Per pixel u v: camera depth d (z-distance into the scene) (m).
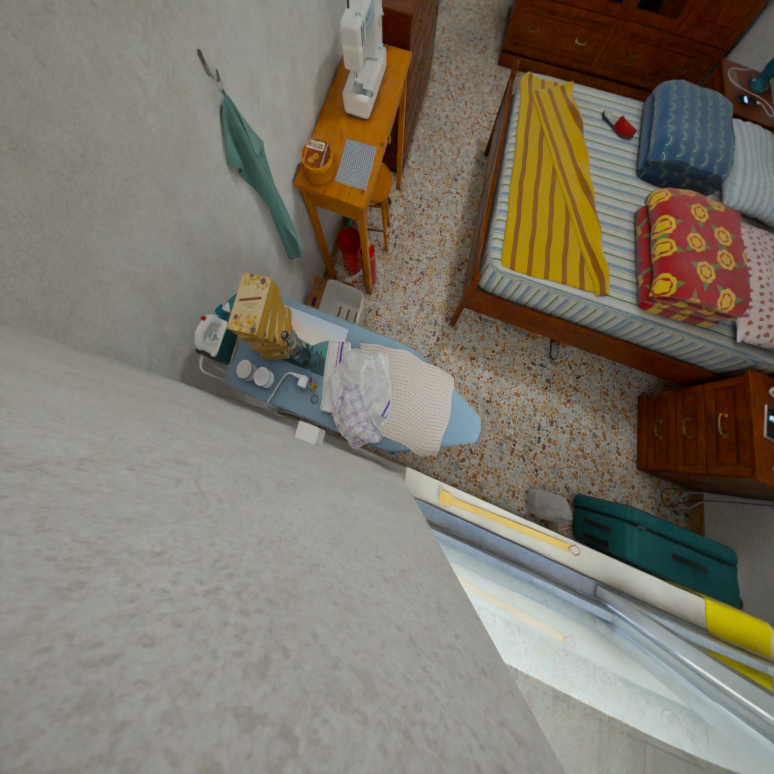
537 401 1.798
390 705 0.067
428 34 1.995
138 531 0.091
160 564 0.080
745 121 1.631
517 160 1.548
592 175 1.526
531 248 1.414
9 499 0.081
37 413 0.154
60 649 0.050
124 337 0.710
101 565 0.072
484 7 2.722
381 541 0.177
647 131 1.524
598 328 1.484
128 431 0.187
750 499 1.386
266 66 0.978
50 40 0.469
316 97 1.342
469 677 0.088
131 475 0.127
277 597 0.086
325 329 0.963
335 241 2.003
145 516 0.100
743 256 1.221
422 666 0.084
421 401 0.904
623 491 1.671
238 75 0.871
